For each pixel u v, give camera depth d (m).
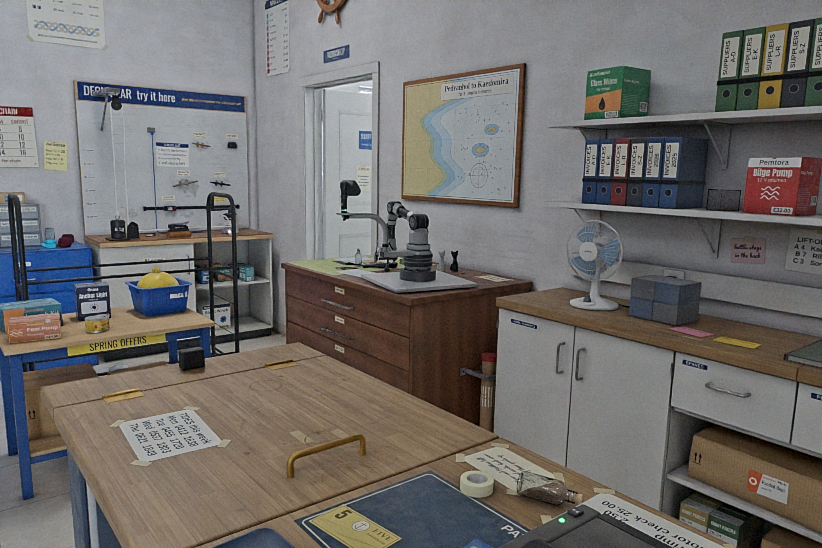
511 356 2.706
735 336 2.137
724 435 2.147
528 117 3.084
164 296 3.196
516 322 2.664
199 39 5.097
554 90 2.946
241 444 1.188
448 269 3.472
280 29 4.985
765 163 2.061
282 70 5.017
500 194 3.249
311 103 4.829
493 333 3.029
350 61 4.257
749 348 1.991
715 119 2.161
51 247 4.321
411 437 1.234
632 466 2.279
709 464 2.113
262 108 5.371
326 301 3.191
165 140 5.012
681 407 2.108
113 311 3.272
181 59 5.033
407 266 2.977
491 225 3.351
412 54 3.737
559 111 2.935
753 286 2.291
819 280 2.146
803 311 2.167
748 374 1.924
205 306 5.093
